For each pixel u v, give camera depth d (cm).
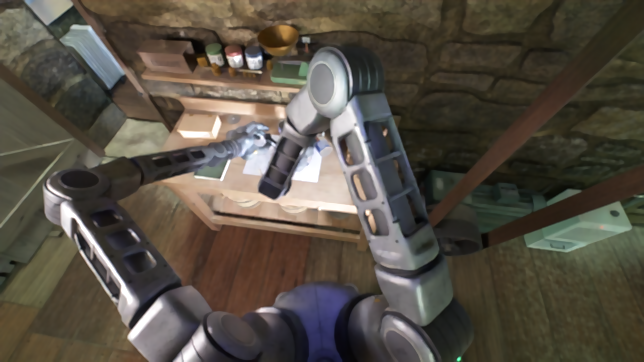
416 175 201.7
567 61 111.5
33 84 196.2
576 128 141.1
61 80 215.2
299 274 196.2
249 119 161.9
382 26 111.8
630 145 146.4
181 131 149.0
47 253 207.9
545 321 177.3
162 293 46.2
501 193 167.9
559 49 109.7
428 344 41.1
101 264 53.3
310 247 207.0
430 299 41.2
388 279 44.1
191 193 166.9
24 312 185.9
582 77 65.1
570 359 166.1
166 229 217.3
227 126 159.1
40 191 203.6
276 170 70.2
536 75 118.8
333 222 191.7
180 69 125.3
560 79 71.9
